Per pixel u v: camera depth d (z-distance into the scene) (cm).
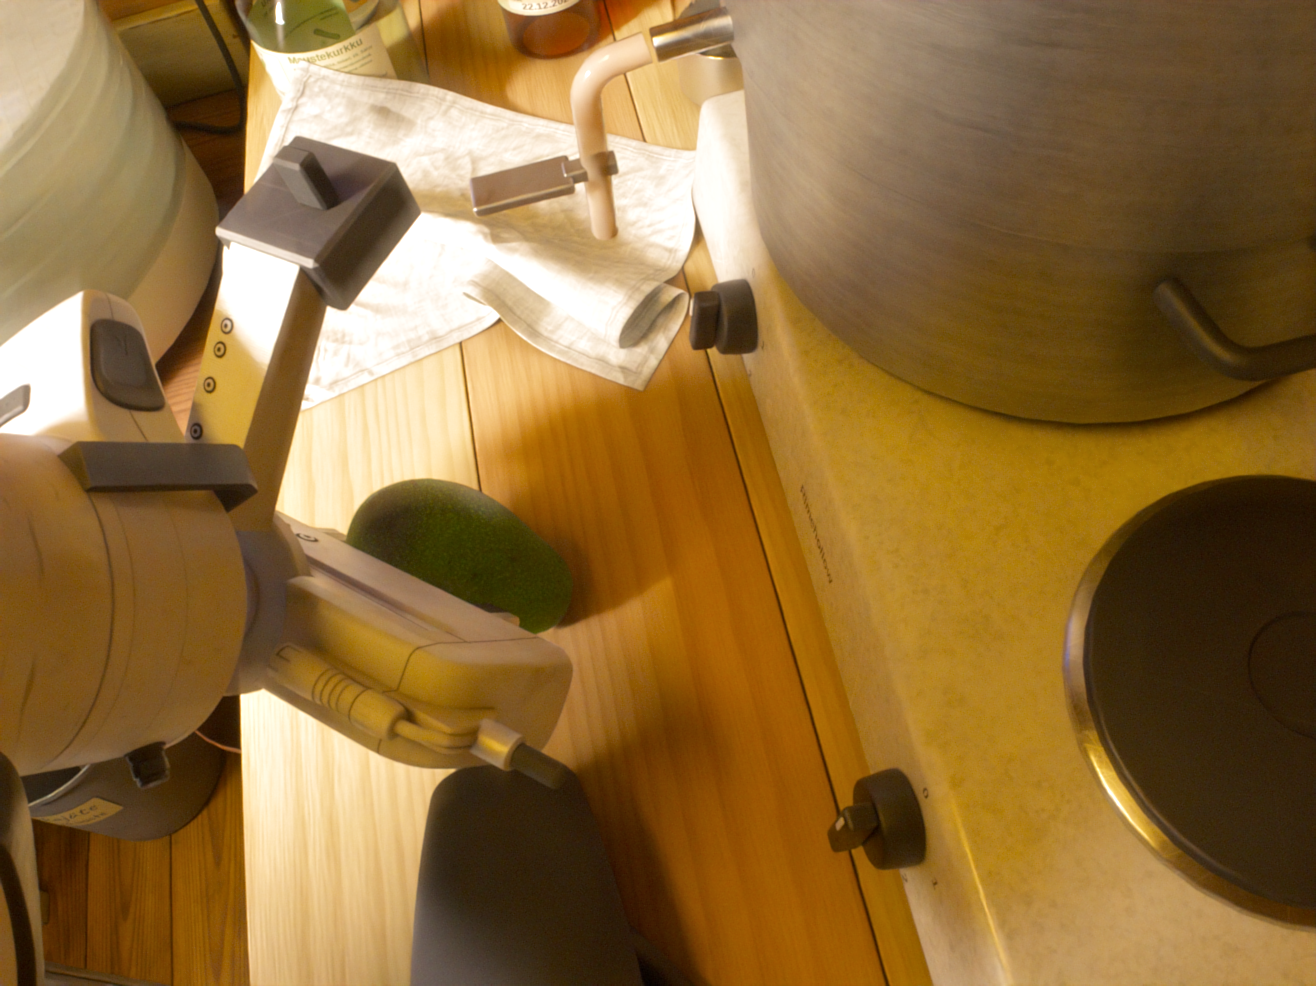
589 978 33.1
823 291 40.3
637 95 63.7
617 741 44.1
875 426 41.4
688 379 52.8
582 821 37.7
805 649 45.3
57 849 136.3
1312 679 33.9
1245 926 31.2
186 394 73.0
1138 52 24.3
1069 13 24.0
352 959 40.7
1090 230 29.6
